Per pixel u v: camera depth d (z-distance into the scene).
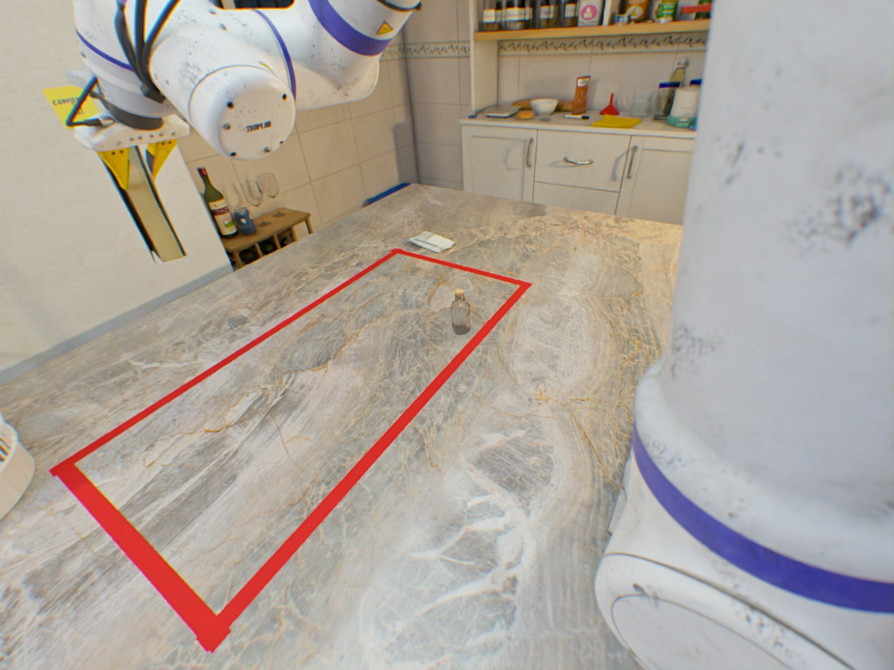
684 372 0.197
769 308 0.144
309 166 2.145
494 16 1.924
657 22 1.622
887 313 0.121
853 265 0.121
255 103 0.378
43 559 0.508
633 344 0.782
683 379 0.199
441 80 2.501
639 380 0.704
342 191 2.393
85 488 0.586
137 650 0.427
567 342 0.796
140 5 0.333
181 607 0.456
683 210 1.824
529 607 0.439
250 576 0.479
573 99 2.174
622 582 0.249
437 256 1.125
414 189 1.606
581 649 0.408
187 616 0.449
